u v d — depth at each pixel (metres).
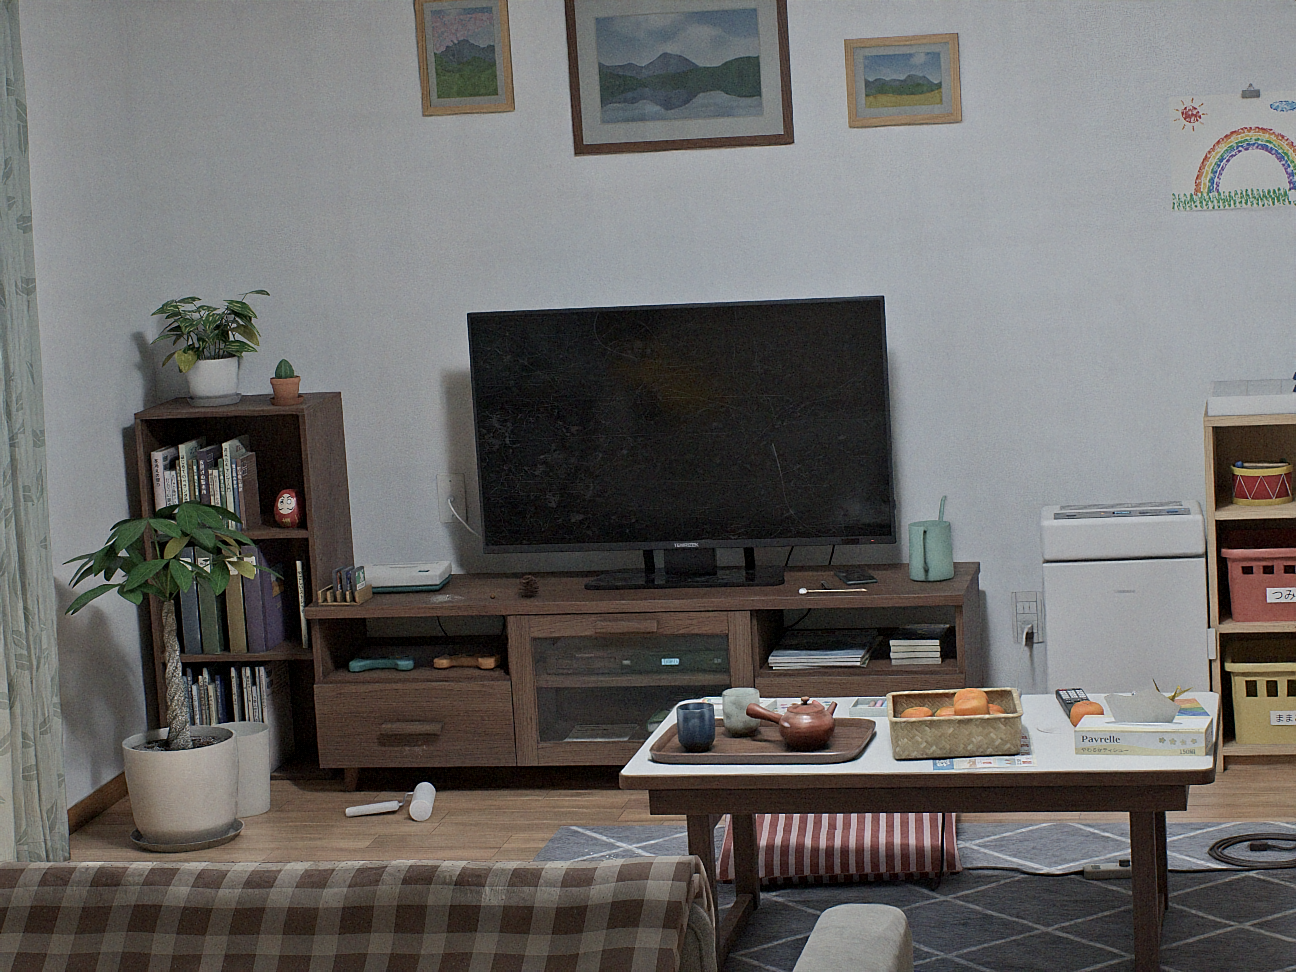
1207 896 6.139
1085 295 7.328
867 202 7.396
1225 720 7.366
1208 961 5.730
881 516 7.237
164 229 7.756
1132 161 7.257
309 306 7.713
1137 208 7.272
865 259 7.418
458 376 7.665
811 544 7.282
